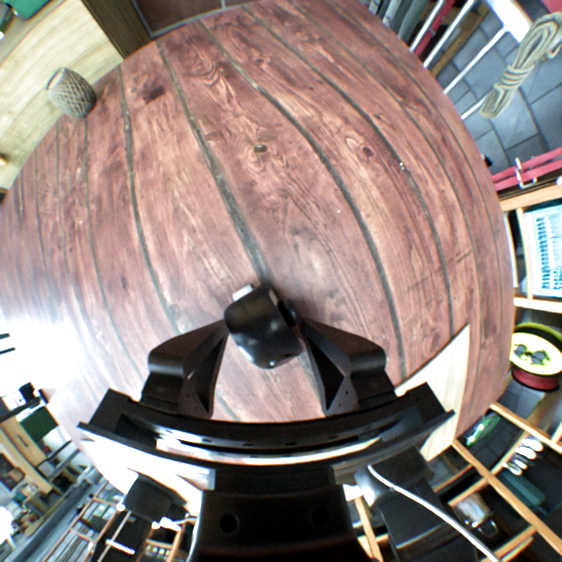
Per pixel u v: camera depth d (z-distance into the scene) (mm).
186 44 122
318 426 50
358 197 164
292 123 154
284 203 166
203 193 164
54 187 150
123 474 212
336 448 60
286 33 122
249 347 114
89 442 211
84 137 141
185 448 56
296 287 173
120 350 182
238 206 166
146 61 123
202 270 172
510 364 510
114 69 120
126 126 145
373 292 174
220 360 115
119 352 182
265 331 113
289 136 157
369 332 178
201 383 94
